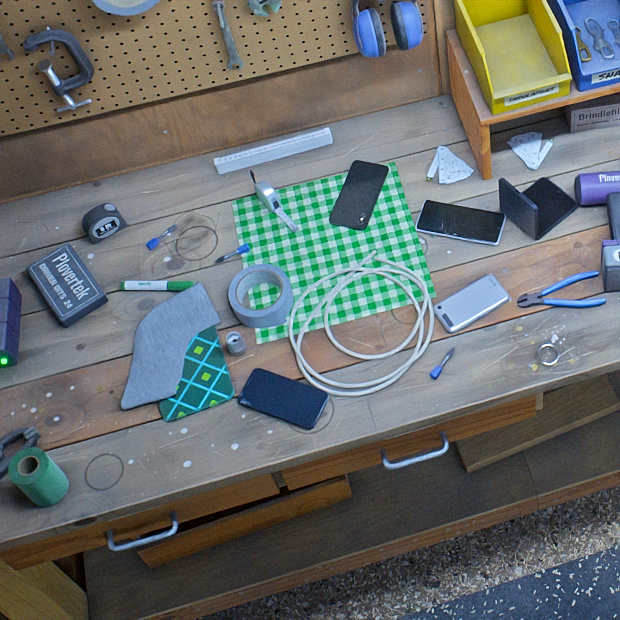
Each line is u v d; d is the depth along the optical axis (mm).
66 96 2011
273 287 2114
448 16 2227
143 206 2233
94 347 2040
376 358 2018
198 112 2213
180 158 2298
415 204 2232
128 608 2377
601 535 2707
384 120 2367
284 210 2223
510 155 2307
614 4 2291
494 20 2257
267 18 2051
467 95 2186
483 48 2218
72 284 2085
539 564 2665
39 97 2023
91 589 2402
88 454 1913
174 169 2290
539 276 2128
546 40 2192
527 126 2354
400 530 2481
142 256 2160
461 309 2071
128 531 1978
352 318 2072
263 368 2012
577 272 2133
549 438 2608
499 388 1985
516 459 2582
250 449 1918
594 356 2024
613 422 2636
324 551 2453
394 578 2646
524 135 2332
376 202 2227
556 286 2097
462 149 2317
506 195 2146
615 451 2592
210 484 1890
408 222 2203
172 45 2029
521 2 2244
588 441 2608
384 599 2616
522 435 2578
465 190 2253
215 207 2230
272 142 2332
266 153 2281
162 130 2220
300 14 2069
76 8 1898
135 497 1866
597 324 2064
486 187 2257
